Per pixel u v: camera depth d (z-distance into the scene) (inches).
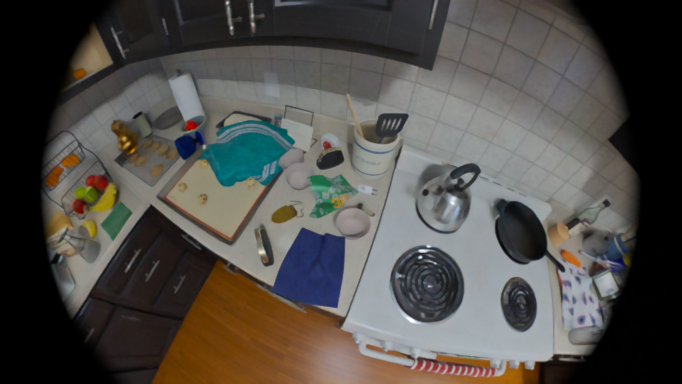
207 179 26.90
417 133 27.95
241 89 32.82
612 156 13.53
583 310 14.11
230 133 30.13
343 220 23.66
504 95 18.29
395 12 8.67
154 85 33.72
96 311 14.81
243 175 26.23
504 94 18.20
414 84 22.78
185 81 28.91
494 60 16.06
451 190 21.42
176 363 31.62
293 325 44.61
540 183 23.48
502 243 24.19
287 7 10.07
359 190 26.93
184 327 38.75
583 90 11.92
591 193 18.74
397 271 21.30
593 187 17.97
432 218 23.11
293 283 19.41
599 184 17.02
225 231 22.14
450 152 27.92
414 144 29.55
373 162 25.87
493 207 26.91
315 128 33.48
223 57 28.15
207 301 45.05
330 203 25.68
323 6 9.57
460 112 22.80
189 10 11.16
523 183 25.22
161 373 28.45
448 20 15.24
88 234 17.90
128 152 29.75
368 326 17.11
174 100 41.01
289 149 31.55
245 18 11.21
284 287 19.04
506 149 23.12
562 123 15.99
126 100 28.02
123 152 30.48
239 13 10.92
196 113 34.88
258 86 31.22
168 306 31.32
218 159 25.39
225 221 22.98
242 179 26.98
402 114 17.52
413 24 8.86
